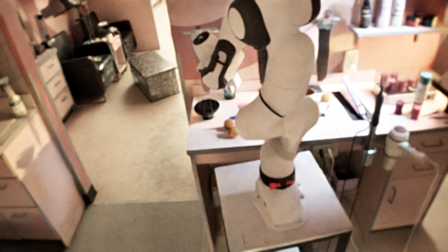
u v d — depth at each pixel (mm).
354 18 1420
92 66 3328
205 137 1339
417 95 1248
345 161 1899
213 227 1872
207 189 1737
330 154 1260
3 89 1520
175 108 3314
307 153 1215
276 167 901
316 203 995
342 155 1908
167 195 2231
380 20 1316
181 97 3514
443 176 1417
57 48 3388
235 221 974
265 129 797
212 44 985
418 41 1475
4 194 1574
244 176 1147
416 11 1343
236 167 1195
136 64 3638
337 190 1774
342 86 1593
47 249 1888
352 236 1748
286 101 707
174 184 2323
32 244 1929
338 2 1378
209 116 1431
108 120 3263
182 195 2216
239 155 1351
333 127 1294
